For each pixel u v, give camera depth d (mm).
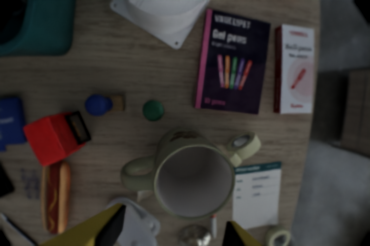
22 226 310
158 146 293
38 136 201
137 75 295
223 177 248
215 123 328
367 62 1424
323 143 1486
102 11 270
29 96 276
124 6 269
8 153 285
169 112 313
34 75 271
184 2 216
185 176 335
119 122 304
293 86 313
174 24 248
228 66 298
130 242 285
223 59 295
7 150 284
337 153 1531
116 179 321
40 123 200
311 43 304
